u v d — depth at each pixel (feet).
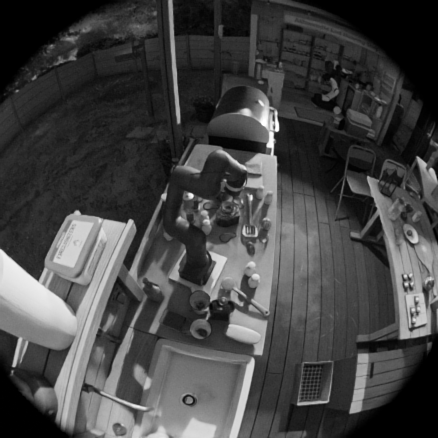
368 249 6.896
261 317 2.950
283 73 10.531
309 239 7.211
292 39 12.376
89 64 22.908
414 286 3.469
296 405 4.148
